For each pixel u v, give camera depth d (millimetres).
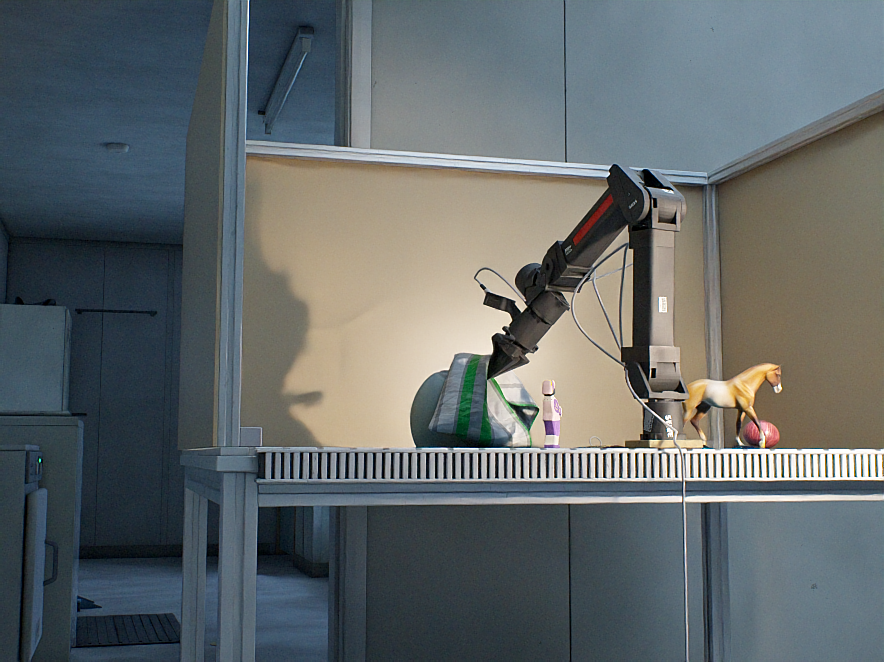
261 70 5036
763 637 3186
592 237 1967
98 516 8837
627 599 3094
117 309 9034
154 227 8519
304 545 7834
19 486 3392
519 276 2142
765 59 3380
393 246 2756
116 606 6025
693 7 3336
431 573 2963
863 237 2372
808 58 3419
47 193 7417
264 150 2669
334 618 2930
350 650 2877
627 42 3268
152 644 4820
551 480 1672
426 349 2751
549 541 3054
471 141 3115
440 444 2112
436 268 2778
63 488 4036
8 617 3347
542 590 3035
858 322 2380
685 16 3326
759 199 2769
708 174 2954
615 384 2867
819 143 2535
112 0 4264
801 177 2599
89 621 5404
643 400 2882
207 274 1792
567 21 3226
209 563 8423
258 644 4825
